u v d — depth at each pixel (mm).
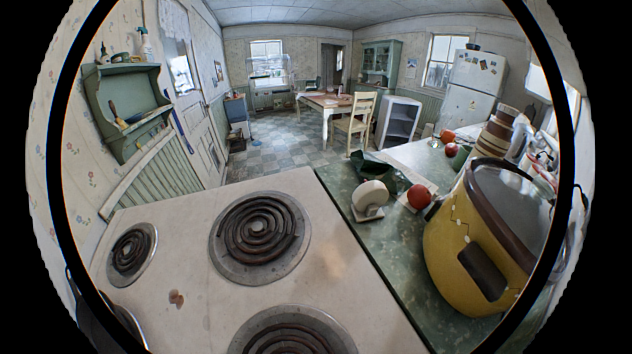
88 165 208
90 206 192
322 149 2364
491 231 89
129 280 140
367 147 2399
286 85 3854
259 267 226
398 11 1976
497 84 933
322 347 124
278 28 3181
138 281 149
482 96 1162
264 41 3313
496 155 204
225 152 2126
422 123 2750
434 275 160
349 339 129
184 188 857
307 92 2827
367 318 153
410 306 152
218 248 249
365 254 244
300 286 202
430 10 1558
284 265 230
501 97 1159
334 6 2174
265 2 1877
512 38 667
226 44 2954
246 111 2956
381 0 1697
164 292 154
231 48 3058
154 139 601
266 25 3037
